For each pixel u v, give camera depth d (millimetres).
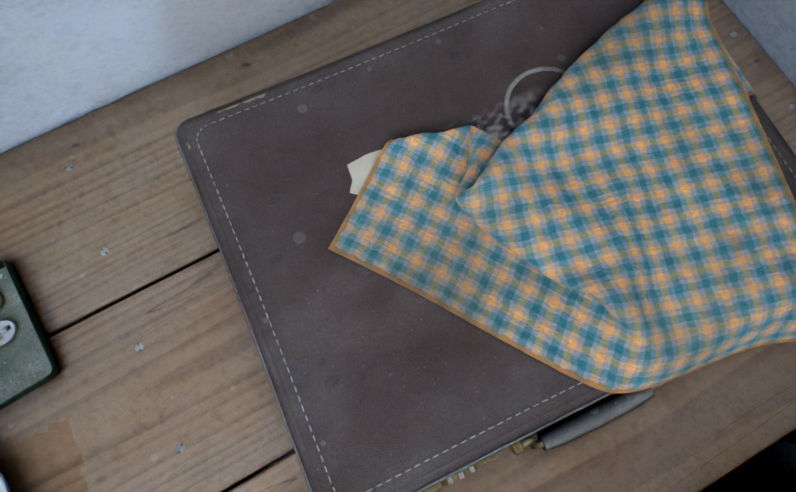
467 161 435
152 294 511
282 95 456
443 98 455
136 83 566
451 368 396
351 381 393
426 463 379
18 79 491
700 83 456
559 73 461
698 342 401
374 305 408
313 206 430
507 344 400
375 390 392
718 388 488
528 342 400
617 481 467
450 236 421
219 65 576
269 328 404
